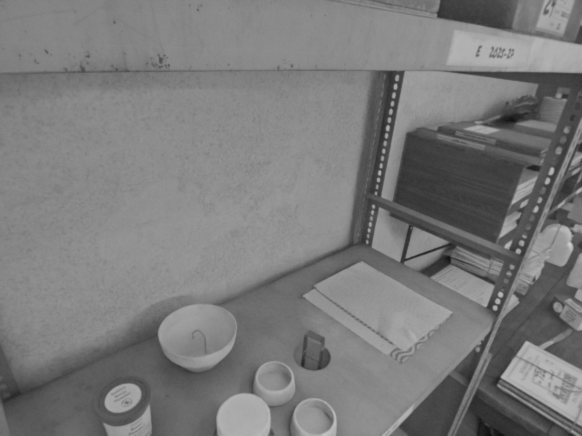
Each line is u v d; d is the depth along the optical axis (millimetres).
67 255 571
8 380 561
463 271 1531
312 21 180
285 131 770
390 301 850
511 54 345
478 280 1479
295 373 657
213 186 704
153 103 568
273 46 171
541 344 1208
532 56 382
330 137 870
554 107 1191
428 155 1048
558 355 1168
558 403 956
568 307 1305
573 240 1915
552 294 1466
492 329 846
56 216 538
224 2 148
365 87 884
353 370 671
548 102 1199
